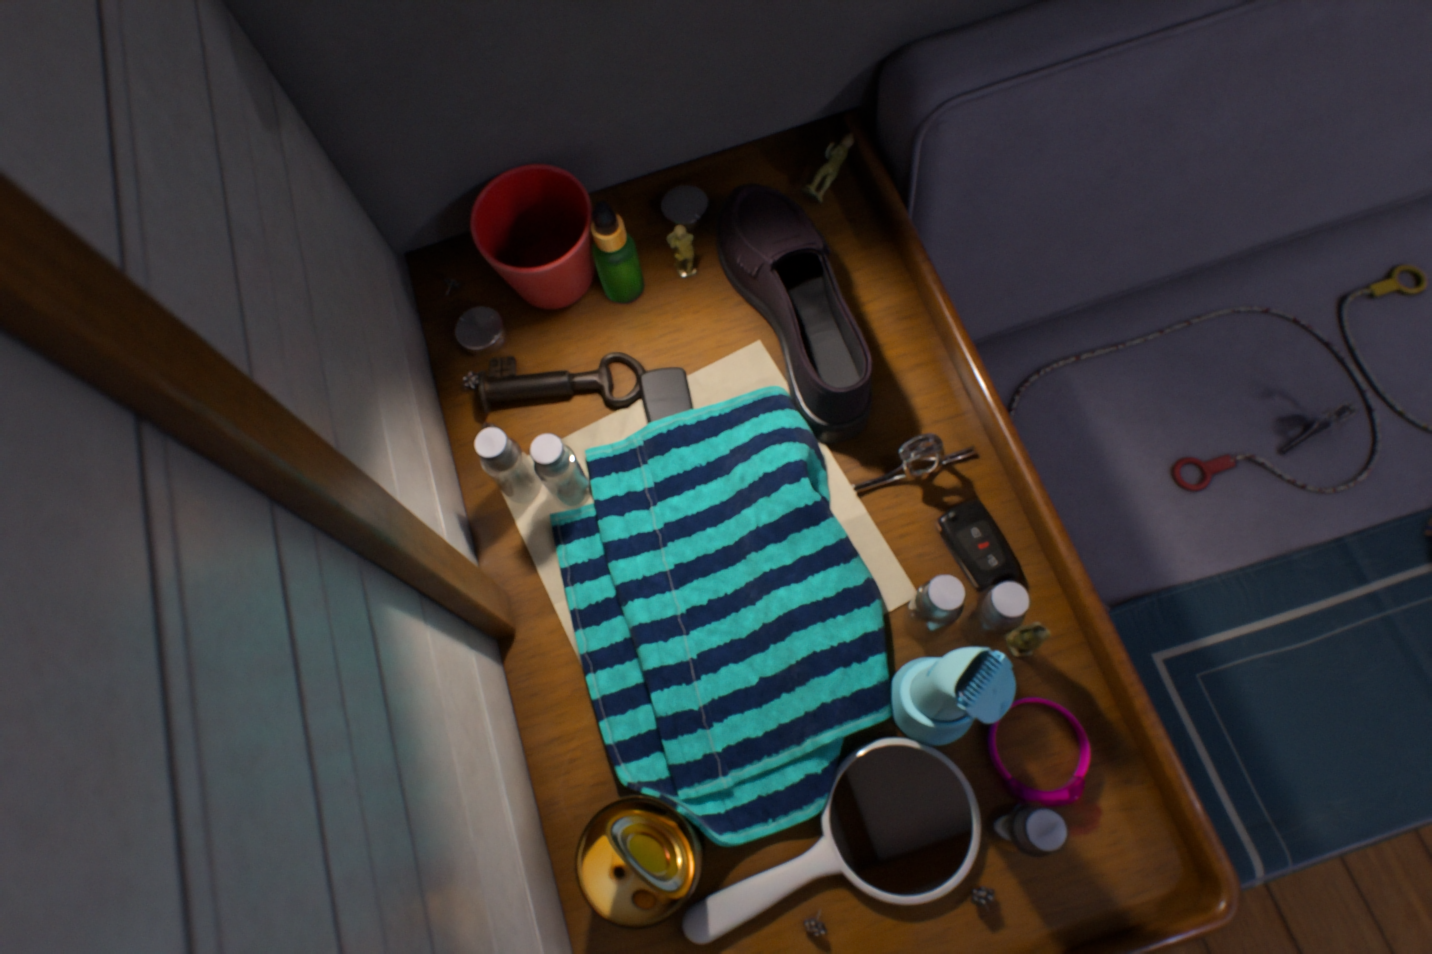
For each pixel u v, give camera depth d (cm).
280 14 60.5
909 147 81.4
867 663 69.1
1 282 25.0
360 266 71.4
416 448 70.2
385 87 68.3
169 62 46.4
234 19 59.7
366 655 46.7
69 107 35.1
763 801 68.5
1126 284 109.6
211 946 27.2
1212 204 100.2
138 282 36.0
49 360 28.8
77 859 23.2
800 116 85.4
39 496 26.3
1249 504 102.4
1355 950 125.8
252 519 39.1
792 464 73.1
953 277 97.5
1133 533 102.7
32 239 26.5
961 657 57.1
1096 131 83.9
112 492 29.8
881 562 74.4
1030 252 97.3
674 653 72.2
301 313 54.0
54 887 22.2
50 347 27.9
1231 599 98.9
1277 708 94.8
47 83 34.1
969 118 78.5
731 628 72.9
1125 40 77.6
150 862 25.8
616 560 75.2
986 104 78.0
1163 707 95.9
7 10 33.0
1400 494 101.3
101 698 26.1
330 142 71.3
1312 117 91.7
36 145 32.0
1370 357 107.3
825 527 72.1
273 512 41.7
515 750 69.7
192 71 49.2
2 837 21.2
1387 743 92.6
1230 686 96.0
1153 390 108.3
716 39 73.9
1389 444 103.4
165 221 40.1
